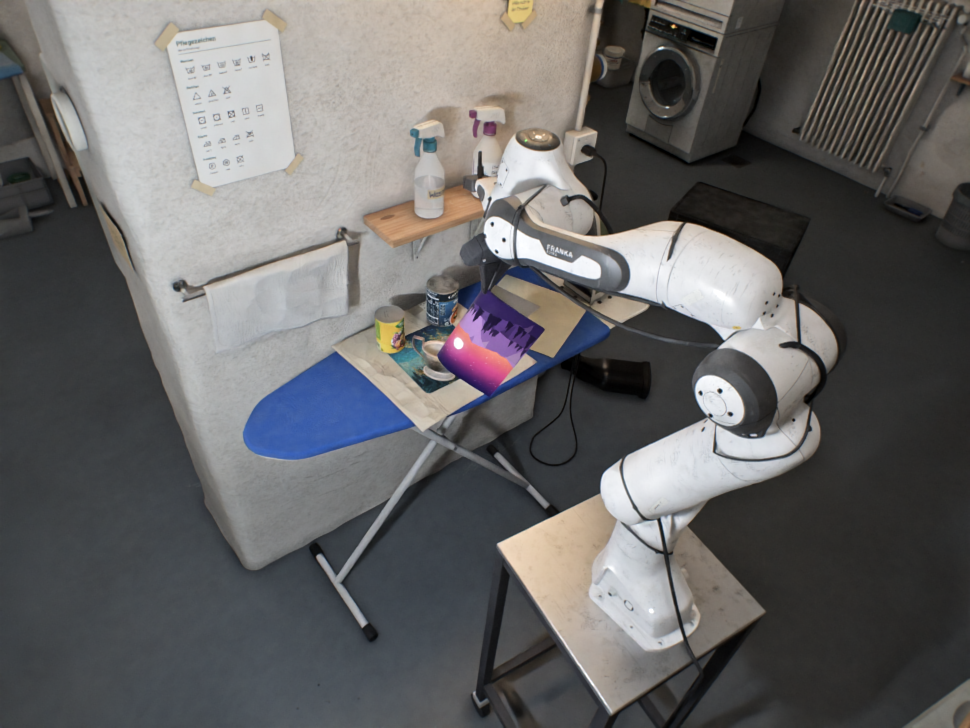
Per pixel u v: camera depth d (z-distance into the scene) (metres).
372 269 1.789
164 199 1.334
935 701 2.057
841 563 2.396
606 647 1.229
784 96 4.795
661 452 1.020
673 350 3.202
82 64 1.132
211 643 2.065
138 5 1.119
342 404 1.626
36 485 2.449
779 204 4.319
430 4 1.448
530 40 1.671
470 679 2.029
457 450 2.052
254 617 2.133
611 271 0.869
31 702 1.915
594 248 0.876
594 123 5.092
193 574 2.228
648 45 4.493
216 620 2.119
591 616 1.271
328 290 1.643
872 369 3.180
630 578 1.226
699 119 4.407
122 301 3.243
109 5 1.096
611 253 0.864
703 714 1.992
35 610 2.110
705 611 1.291
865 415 2.951
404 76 1.511
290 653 2.056
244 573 2.241
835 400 3.011
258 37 1.263
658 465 1.015
